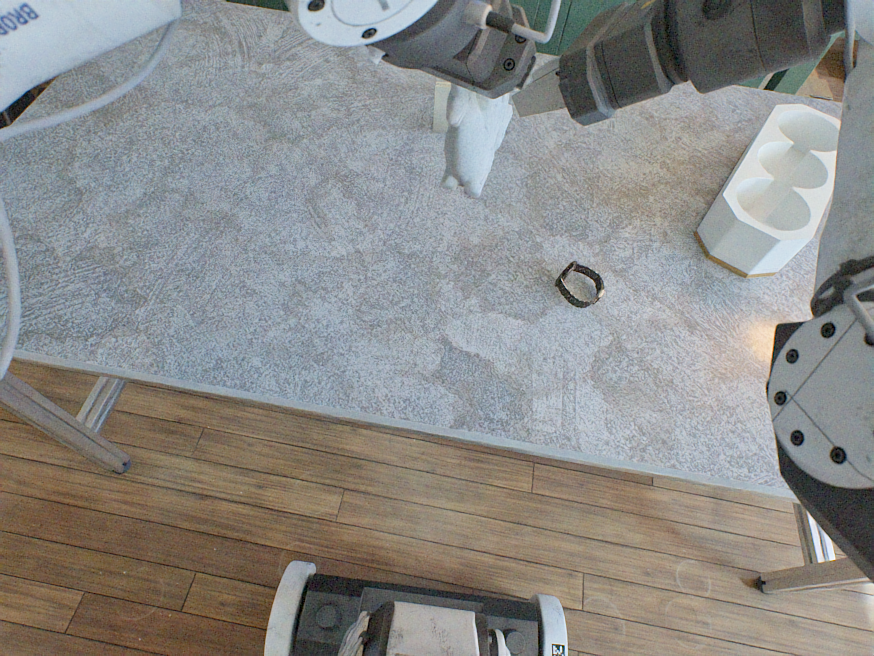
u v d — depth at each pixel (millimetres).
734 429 660
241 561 1195
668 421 659
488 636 600
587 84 360
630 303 755
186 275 723
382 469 1332
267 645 961
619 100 374
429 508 1289
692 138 975
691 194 891
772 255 753
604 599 1209
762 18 299
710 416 667
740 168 800
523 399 660
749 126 1009
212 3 1100
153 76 954
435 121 910
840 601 1245
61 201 778
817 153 835
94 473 1275
